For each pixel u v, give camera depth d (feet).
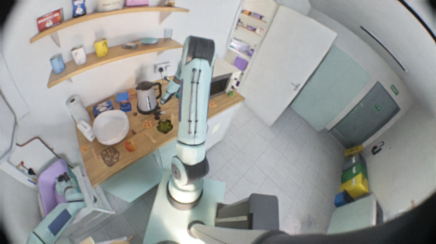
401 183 3.024
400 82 4.460
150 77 3.499
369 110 7.690
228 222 1.335
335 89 7.927
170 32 2.908
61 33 0.986
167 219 1.569
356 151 8.584
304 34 4.873
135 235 3.255
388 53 3.561
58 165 1.978
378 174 5.320
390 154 5.027
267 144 7.714
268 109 8.259
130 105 3.088
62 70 1.231
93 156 2.025
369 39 4.483
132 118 2.888
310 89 9.349
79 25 1.200
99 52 1.657
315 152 8.627
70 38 1.209
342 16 4.731
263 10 7.129
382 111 6.741
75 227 1.980
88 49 1.676
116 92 2.929
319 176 7.278
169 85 2.352
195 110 1.255
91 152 2.050
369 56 5.812
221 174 5.777
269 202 1.092
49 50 0.952
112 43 2.027
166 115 3.255
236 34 9.456
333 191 6.784
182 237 1.469
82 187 2.432
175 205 1.652
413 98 3.793
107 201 3.448
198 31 3.491
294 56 5.752
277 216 1.019
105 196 3.554
